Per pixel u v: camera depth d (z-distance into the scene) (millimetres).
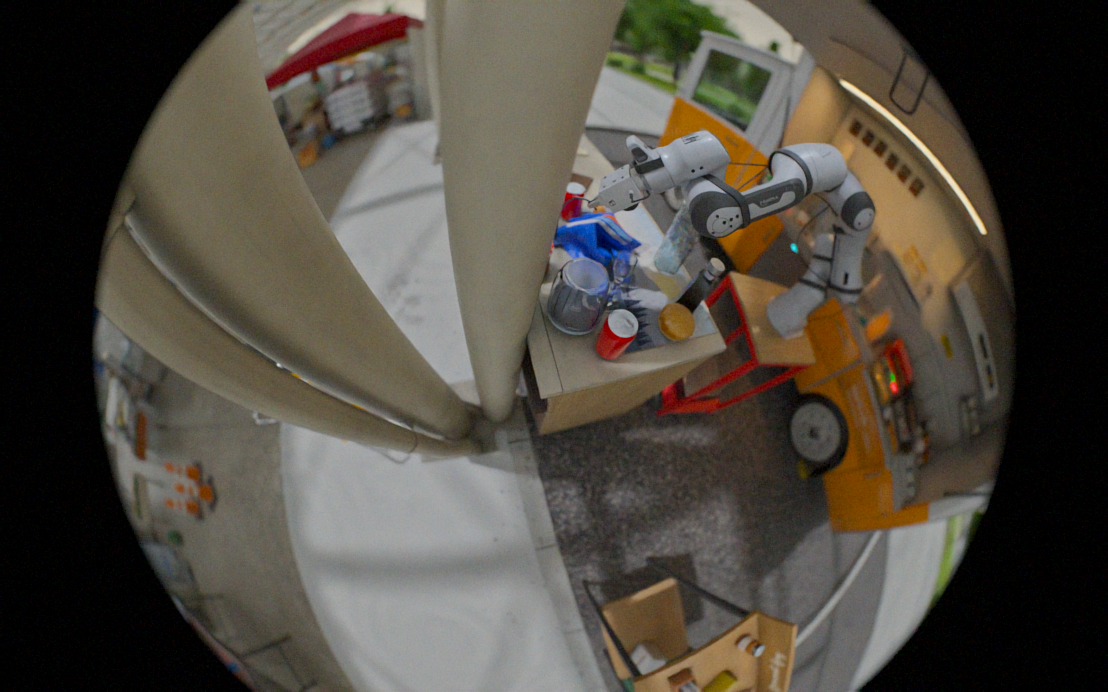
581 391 639
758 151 1173
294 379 265
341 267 320
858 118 492
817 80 466
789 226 1180
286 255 199
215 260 105
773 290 863
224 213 94
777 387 1631
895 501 397
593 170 1005
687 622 855
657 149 400
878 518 479
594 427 1417
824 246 511
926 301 469
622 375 594
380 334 456
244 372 162
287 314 232
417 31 2000
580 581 1015
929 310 450
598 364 601
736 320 1868
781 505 1208
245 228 128
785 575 927
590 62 148
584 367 594
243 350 166
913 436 457
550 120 190
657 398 1524
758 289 847
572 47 126
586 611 925
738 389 1594
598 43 130
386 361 491
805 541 1041
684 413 1489
